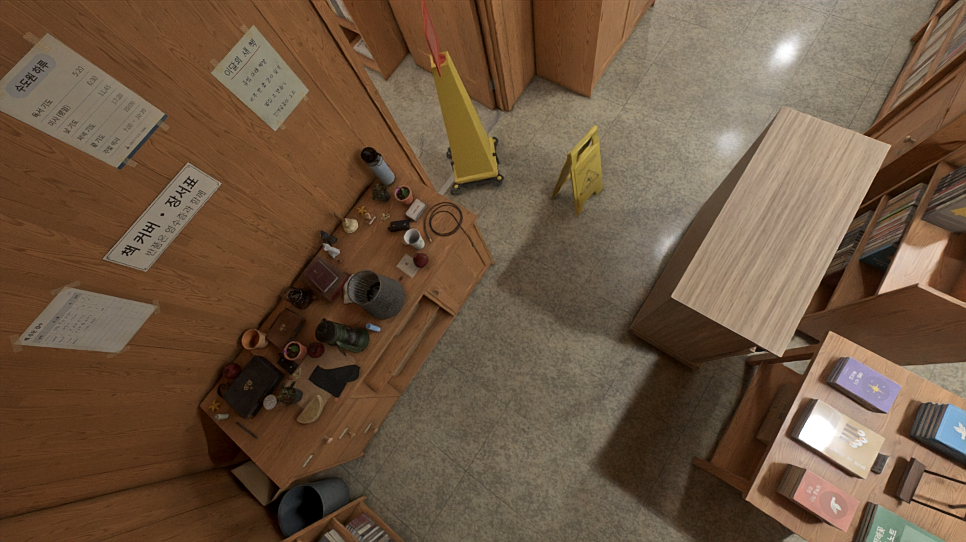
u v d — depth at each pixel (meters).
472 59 2.654
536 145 2.907
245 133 1.411
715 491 2.097
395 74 3.337
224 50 1.222
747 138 2.655
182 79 1.169
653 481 2.157
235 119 1.356
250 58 1.295
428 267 1.902
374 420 2.282
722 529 2.044
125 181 1.182
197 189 1.368
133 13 1.009
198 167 1.336
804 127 1.637
